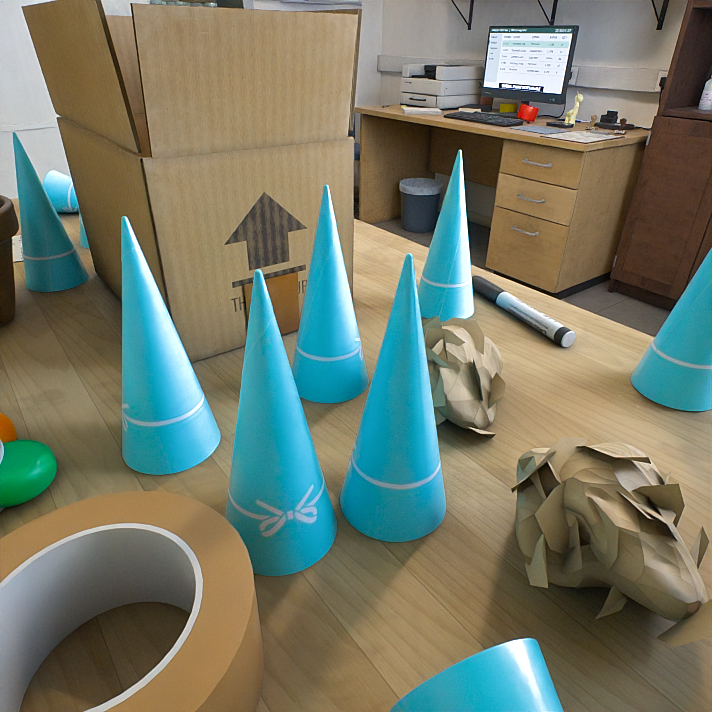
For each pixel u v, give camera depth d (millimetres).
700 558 247
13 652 199
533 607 241
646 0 2521
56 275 523
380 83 4086
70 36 352
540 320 461
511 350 441
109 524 217
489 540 273
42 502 290
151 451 304
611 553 210
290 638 226
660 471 319
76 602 224
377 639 227
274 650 222
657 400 378
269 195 394
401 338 234
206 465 317
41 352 426
